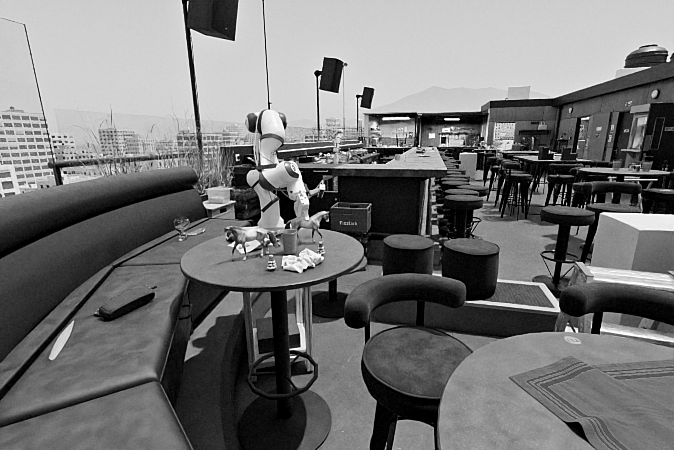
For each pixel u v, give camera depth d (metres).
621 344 0.810
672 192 3.898
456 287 1.265
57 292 1.492
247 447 1.609
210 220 2.980
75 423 0.852
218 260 1.405
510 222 5.805
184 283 1.725
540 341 0.826
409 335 1.300
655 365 0.734
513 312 2.433
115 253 2.022
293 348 2.141
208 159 4.023
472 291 2.511
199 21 3.515
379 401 1.088
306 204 1.526
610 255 2.445
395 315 2.683
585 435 0.557
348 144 10.463
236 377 2.066
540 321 2.398
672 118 6.453
